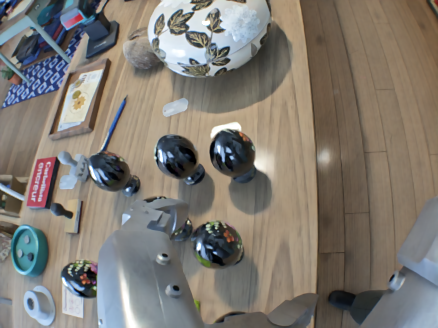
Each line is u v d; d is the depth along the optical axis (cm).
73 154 58.1
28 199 55.5
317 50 164.8
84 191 53.1
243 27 42.0
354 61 154.4
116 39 69.7
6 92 271.7
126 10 76.2
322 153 138.9
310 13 179.2
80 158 51.8
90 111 60.7
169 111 54.5
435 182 114.9
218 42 42.2
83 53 73.6
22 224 55.3
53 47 207.6
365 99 143.1
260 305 36.4
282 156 44.4
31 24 180.7
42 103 229.7
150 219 17.5
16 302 47.6
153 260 12.5
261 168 44.6
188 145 40.1
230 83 53.1
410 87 137.5
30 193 56.0
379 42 154.7
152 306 10.3
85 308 43.1
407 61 144.0
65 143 60.4
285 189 42.2
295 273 36.9
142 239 14.0
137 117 56.5
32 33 264.1
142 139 53.8
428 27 148.4
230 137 35.9
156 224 17.6
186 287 12.0
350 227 121.0
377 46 153.9
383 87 142.6
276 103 48.5
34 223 54.2
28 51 226.6
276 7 58.5
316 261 36.8
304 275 36.5
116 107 59.6
